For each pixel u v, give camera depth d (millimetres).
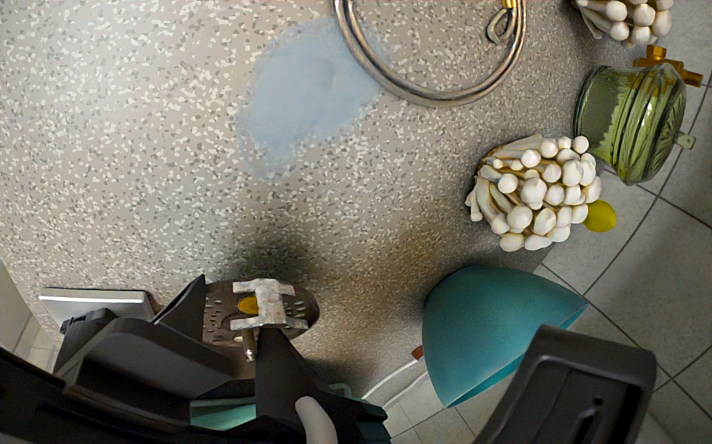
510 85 161
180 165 118
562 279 361
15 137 65
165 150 111
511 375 402
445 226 226
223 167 129
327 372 328
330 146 145
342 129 141
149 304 154
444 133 167
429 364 224
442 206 209
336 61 116
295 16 96
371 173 166
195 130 112
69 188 95
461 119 165
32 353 728
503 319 182
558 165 145
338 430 88
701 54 145
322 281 210
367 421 96
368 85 130
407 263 237
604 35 157
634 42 103
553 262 377
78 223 107
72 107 76
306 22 99
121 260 131
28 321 782
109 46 69
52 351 727
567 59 162
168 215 130
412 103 146
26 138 69
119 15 63
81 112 80
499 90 161
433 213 210
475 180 202
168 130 106
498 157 176
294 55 107
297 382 111
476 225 244
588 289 321
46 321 123
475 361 175
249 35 94
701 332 161
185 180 124
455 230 235
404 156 167
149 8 67
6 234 83
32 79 57
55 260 109
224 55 96
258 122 121
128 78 83
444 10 114
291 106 123
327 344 277
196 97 103
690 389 149
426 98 147
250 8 86
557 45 151
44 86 62
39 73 58
